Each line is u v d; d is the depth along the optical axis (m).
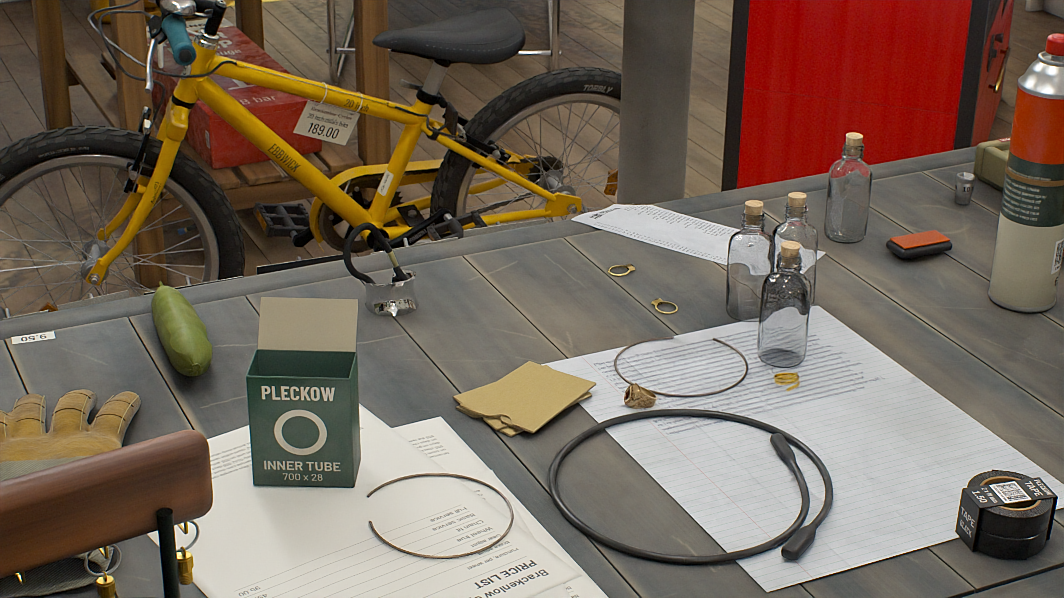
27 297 3.493
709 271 1.580
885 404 1.364
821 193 1.746
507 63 4.828
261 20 4.329
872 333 1.475
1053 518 1.193
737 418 1.332
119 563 1.058
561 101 3.258
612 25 5.151
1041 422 1.345
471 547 1.181
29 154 2.908
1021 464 1.287
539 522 1.212
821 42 3.721
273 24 5.115
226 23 4.065
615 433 1.319
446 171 3.236
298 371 1.248
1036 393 1.385
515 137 4.322
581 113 4.482
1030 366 1.426
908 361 1.431
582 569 1.162
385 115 3.104
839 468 1.278
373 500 1.231
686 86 1.916
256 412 1.219
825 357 1.432
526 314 1.498
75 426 1.266
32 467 1.214
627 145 1.943
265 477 1.242
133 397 1.325
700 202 1.720
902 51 3.673
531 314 1.498
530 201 3.964
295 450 1.231
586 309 1.508
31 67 4.744
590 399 1.365
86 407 1.293
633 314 1.500
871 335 1.472
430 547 1.180
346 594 1.130
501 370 1.407
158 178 2.926
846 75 3.733
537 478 1.263
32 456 1.226
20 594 1.124
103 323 1.471
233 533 1.192
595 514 1.222
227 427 1.321
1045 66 1.432
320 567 1.157
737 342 1.454
